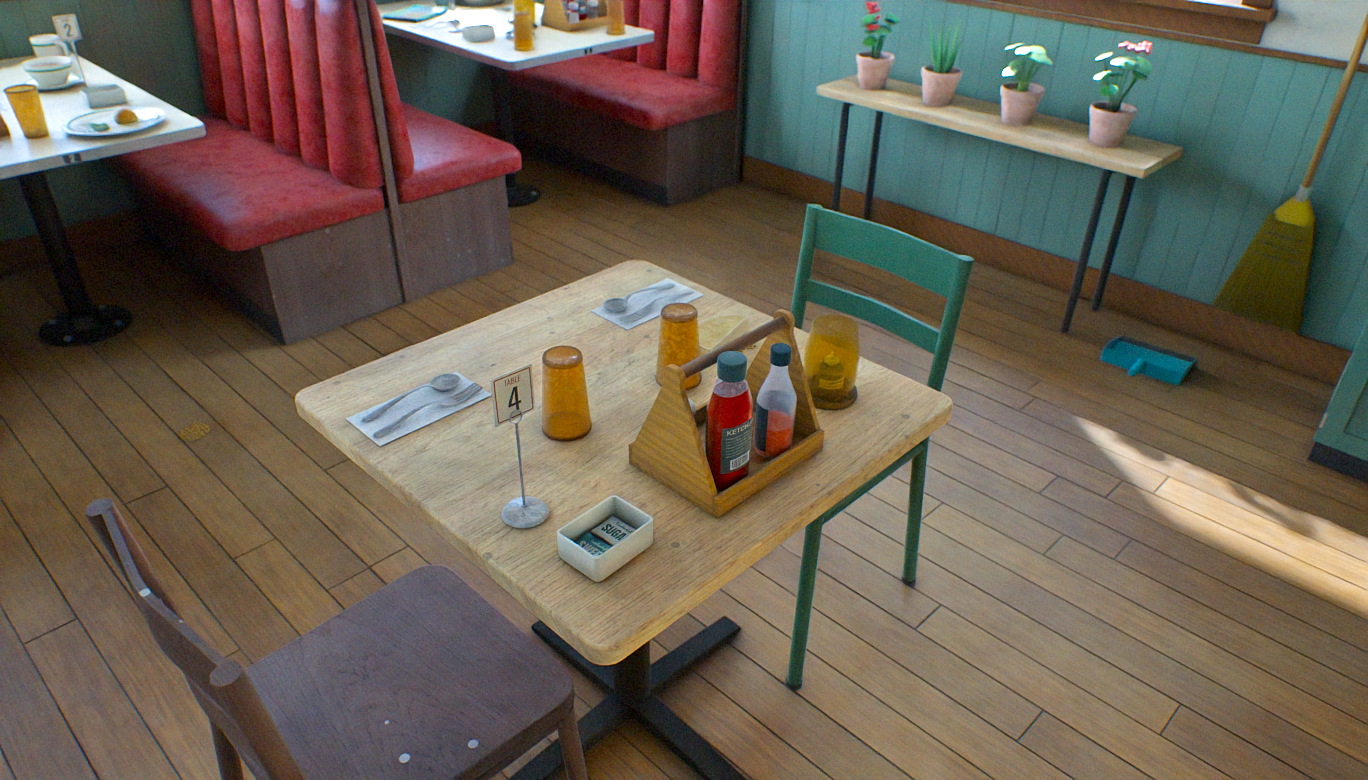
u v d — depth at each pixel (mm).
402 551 2306
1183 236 3166
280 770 1031
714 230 3976
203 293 3433
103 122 2616
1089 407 2881
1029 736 1882
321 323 3189
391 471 1355
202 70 3620
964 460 2647
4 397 2848
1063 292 3533
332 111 3004
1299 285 2924
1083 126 3203
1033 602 2190
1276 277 2948
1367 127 2698
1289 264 2908
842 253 2009
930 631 2111
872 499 2497
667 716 1860
